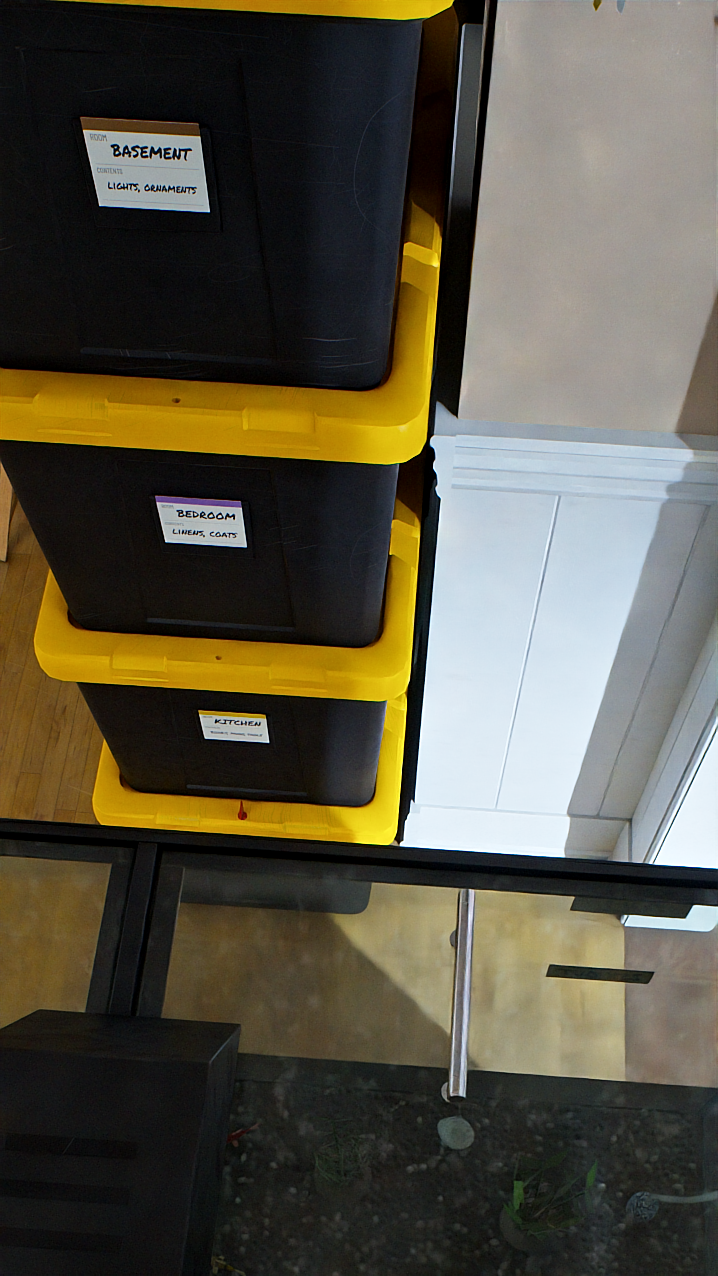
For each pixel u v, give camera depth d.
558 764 1.880
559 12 0.943
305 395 1.055
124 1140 0.464
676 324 1.182
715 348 1.203
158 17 0.789
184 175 0.889
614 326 1.189
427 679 1.708
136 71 0.825
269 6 0.751
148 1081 0.474
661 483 1.345
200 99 0.840
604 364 1.229
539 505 1.396
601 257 1.125
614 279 1.144
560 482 1.356
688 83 0.983
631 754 1.840
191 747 1.604
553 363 1.233
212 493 1.178
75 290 0.994
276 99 0.834
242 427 1.054
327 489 1.156
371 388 1.072
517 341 1.212
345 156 0.868
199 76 0.826
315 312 0.994
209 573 1.293
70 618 1.413
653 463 1.315
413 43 0.802
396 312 1.115
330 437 1.056
